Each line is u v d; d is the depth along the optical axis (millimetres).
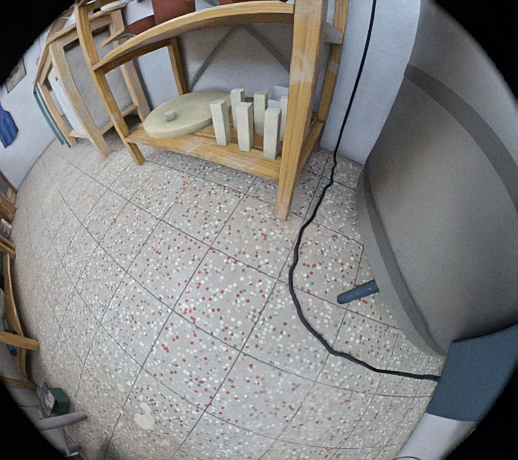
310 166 628
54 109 527
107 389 277
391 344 348
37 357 227
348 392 303
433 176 116
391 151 187
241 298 429
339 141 584
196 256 479
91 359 315
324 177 604
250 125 368
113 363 326
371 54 273
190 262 472
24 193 783
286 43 364
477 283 72
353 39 258
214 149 440
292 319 404
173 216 539
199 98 566
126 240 503
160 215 542
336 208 543
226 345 377
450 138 80
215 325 399
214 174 614
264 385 330
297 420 277
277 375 341
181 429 254
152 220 535
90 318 379
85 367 295
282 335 387
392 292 206
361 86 389
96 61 217
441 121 84
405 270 177
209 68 543
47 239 511
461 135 65
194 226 521
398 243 186
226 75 557
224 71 541
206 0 227
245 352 369
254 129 484
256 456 218
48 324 331
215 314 411
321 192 572
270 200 558
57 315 359
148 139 493
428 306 142
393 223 193
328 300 421
